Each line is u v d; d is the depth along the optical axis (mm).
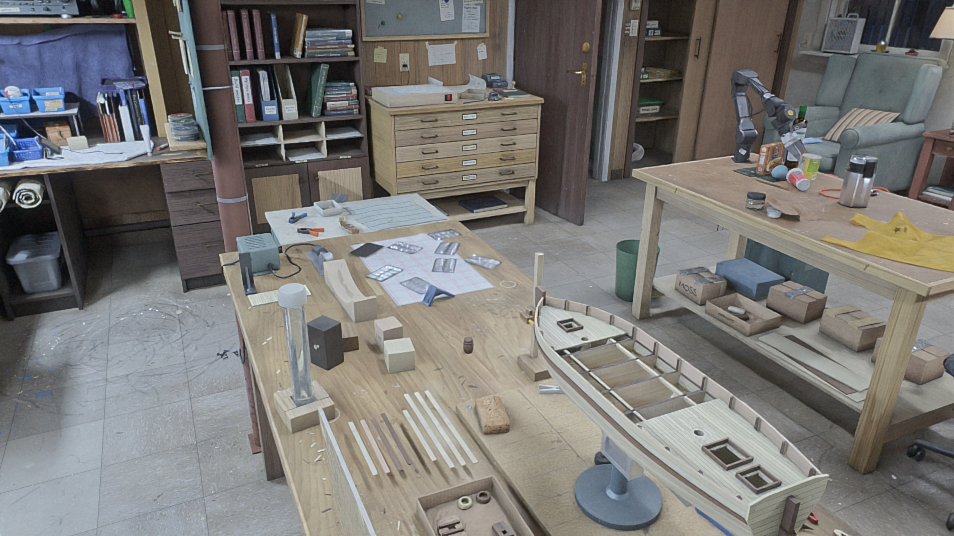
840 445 2536
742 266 3343
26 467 2392
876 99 5079
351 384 1447
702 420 929
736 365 3031
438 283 1911
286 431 1300
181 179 3394
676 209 4992
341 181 4327
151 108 3999
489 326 1686
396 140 4008
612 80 5305
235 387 2836
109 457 2437
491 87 4661
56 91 3631
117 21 3459
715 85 5808
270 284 1898
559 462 1198
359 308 1683
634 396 1025
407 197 2693
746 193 2843
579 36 4245
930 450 2407
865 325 2776
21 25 3625
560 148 4635
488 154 4307
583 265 4034
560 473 1172
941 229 2463
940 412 2482
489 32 4738
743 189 2895
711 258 4150
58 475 2354
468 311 1759
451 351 1574
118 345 3143
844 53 5592
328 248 2144
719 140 6063
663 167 3209
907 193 5299
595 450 1229
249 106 3961
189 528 2133
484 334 1649
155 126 3980
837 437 2579
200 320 3366
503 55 4847
